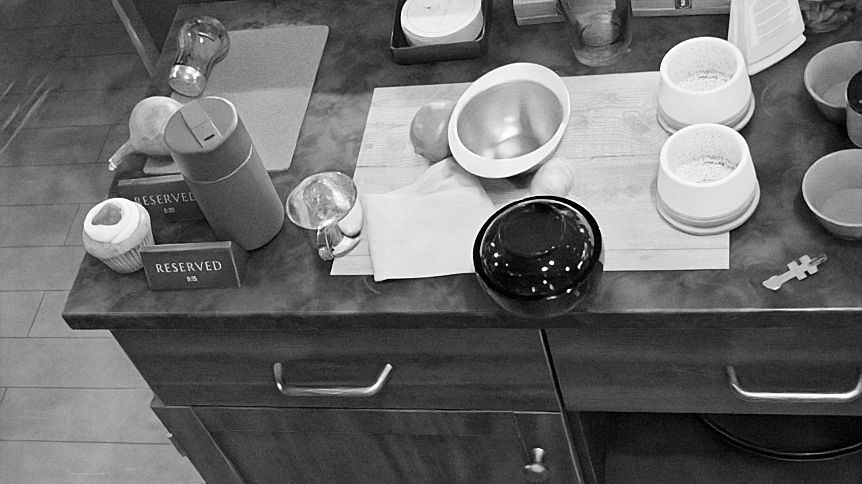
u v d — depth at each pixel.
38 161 2.942
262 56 1.566
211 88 1.551
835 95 1.312
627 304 1.220
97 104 3.019
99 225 1.358
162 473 2.327
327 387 1.385
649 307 1.212
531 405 1.406
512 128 1.384
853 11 1.386
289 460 1.617
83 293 1.396
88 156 2.912
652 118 1.357
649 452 1.655
